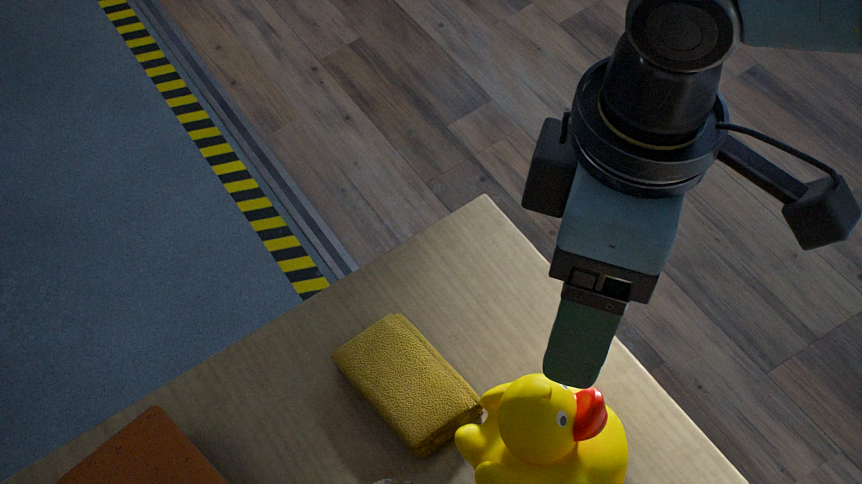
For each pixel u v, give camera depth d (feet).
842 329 6.307
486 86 7.936
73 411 7.099
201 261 7.577
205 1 9.129
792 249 6.668
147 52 8.919
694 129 1.954
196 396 3.130
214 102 8.417
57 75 8.998
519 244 3.192
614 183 1.977
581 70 7.833
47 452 6.964
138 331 7.352
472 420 2.901
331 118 8.078
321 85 8.291
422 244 3.264
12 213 8.219
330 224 7.522
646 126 1.910
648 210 1.974
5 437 7.096
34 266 7.874
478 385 2.963
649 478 2.719
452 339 3.060
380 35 8.462
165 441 2.880
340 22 8.638
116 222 7.946
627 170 1.935
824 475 5.859
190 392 3.142
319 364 3.104
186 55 8.785
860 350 6.212
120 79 8.806
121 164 8.266
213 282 7.452
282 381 3.098
